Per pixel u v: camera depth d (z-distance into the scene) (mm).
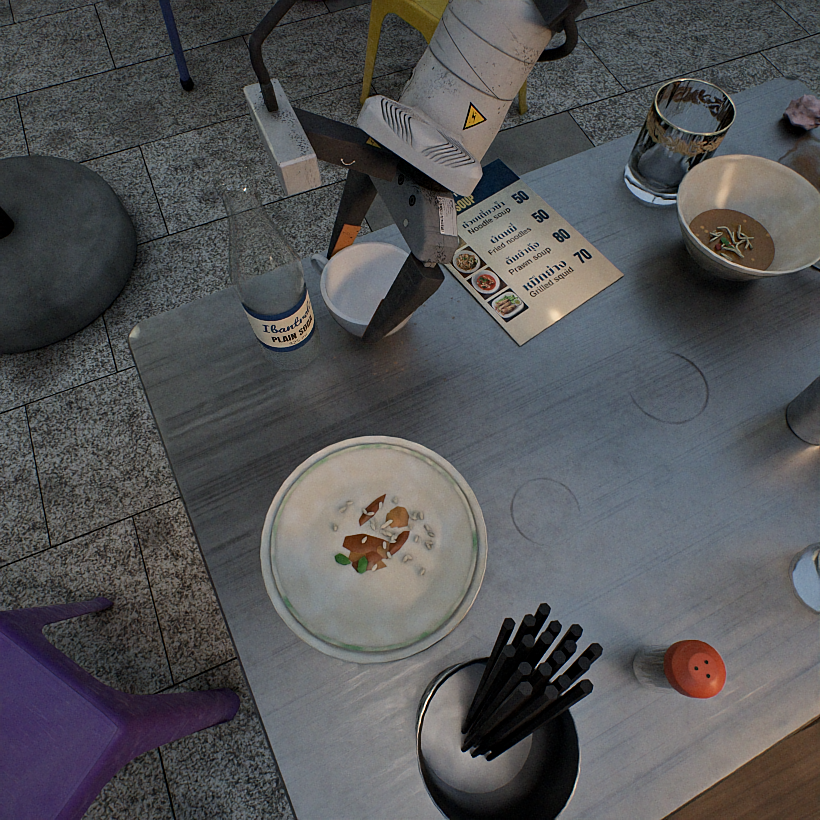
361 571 491
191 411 562
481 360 587
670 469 541
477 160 395
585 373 582
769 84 757
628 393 573
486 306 610
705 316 610
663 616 489
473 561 482
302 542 502
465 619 487
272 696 462
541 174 689
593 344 595
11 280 1119
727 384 578
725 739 452
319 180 381
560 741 369
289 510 504
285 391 571
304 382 575
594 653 272
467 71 380
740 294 622
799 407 541
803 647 480
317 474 518
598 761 445
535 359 588
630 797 436
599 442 552
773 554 510
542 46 380
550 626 280
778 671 472
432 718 453
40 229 1167
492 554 509
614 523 521
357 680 467
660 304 616
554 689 260
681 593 496
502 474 538
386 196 471
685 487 535
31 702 656
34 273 1127
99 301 1185
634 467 542
